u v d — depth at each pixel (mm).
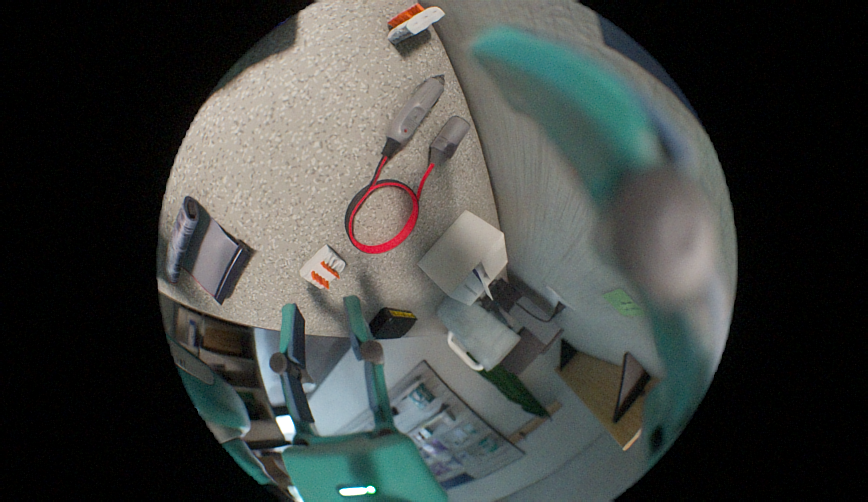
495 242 237
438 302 416
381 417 71
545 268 399
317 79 56
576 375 669
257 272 102
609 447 408
